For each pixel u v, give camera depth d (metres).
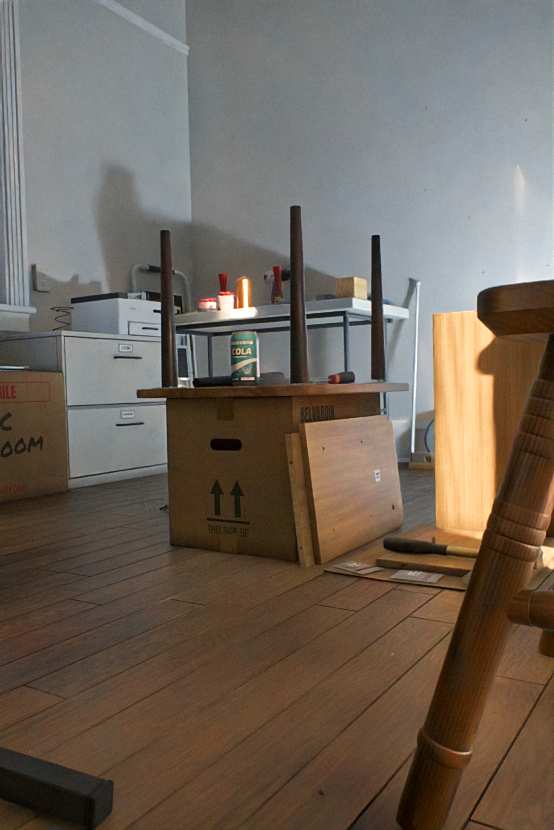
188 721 0.801
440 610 1.170
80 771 0.638
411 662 0.954
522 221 3.112
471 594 0.591
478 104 3.193
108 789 0.619
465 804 0.629
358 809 0.626
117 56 3.612
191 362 4.104
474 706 0.583
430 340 3.361
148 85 3.806
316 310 2.964
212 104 3.992
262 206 3.840
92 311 3.095
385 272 3.470
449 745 0.584
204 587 1.341
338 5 3.546
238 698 0.857
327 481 1.545
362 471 1.694
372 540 1.697
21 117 3.090
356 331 3.568
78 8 3.395
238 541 1.597
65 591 1.338
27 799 0.625
